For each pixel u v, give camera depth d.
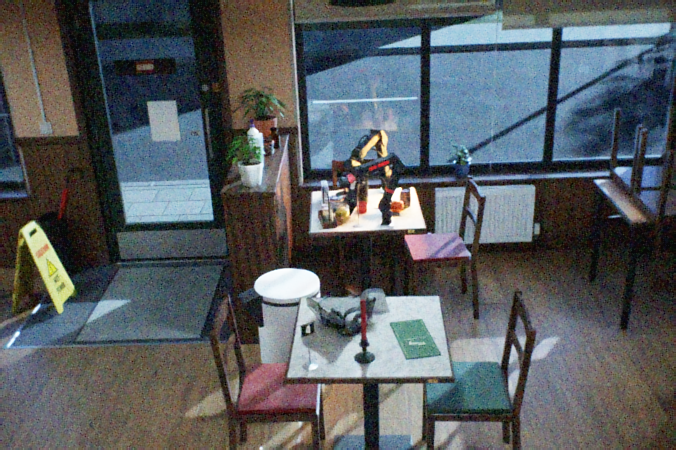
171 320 5.056
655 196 4.560
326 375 3.107
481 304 5.074
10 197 5.689
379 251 5.817
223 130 5.448
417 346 3.268
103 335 4.917
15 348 4.826
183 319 5.061
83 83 5.365
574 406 4.025
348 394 4.215
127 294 5.429
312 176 5.768
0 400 4.315
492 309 5.006
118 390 4.352
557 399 4.087
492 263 5.631
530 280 5.356
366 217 4.639
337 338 3.367
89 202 5.716
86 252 5.883
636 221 4.396
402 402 4.126
